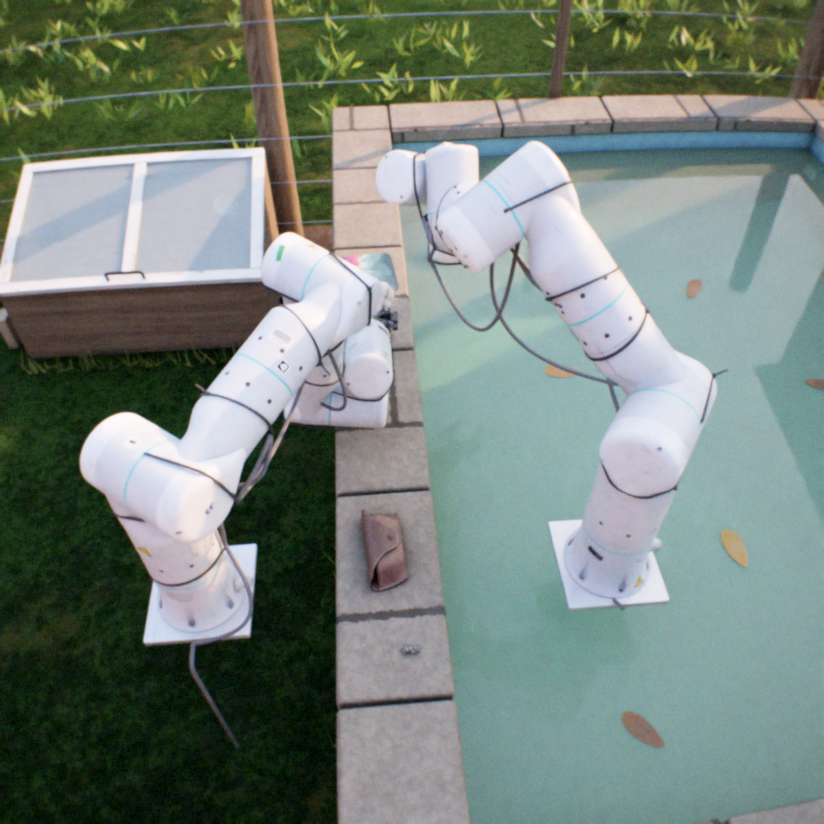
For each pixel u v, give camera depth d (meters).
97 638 1.933
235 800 1.668
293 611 1.983
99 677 1.861
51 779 1.683
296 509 2.203
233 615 1.292
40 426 2.431
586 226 1.012
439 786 1.117
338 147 2.417
